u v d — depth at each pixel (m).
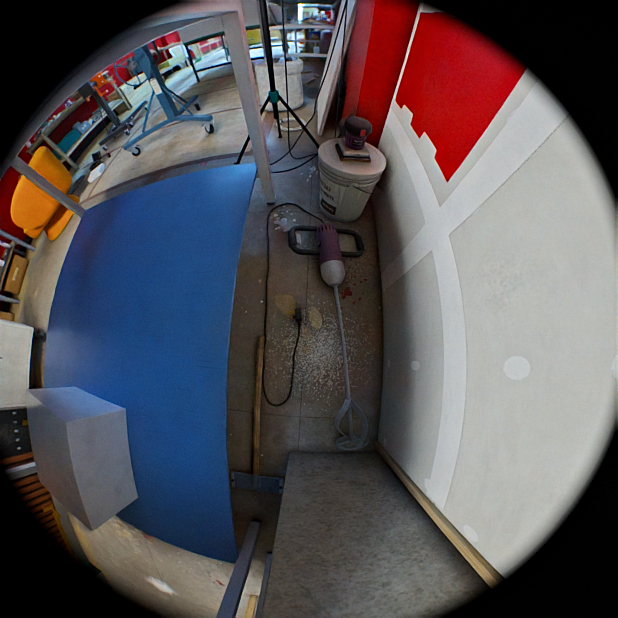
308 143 0.982
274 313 0.755
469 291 0.280
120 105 1.486
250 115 0.413
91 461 0.272
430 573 0.106
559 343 0.107
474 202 0.238
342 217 0.794
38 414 0.233
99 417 0.347
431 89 0.234
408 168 0.455
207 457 0.433
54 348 0.505
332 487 0.413
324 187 0.675
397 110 0.424
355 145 0.493
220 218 0.586
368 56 0.294
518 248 0.166
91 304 0.541
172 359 0.493
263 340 0.713
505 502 0.107
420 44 0.170
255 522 0.542
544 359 0.125
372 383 0.690
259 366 0.686
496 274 0.214
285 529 0.256
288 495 0.376
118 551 0.417
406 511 0.279
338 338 0.729
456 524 0.165
